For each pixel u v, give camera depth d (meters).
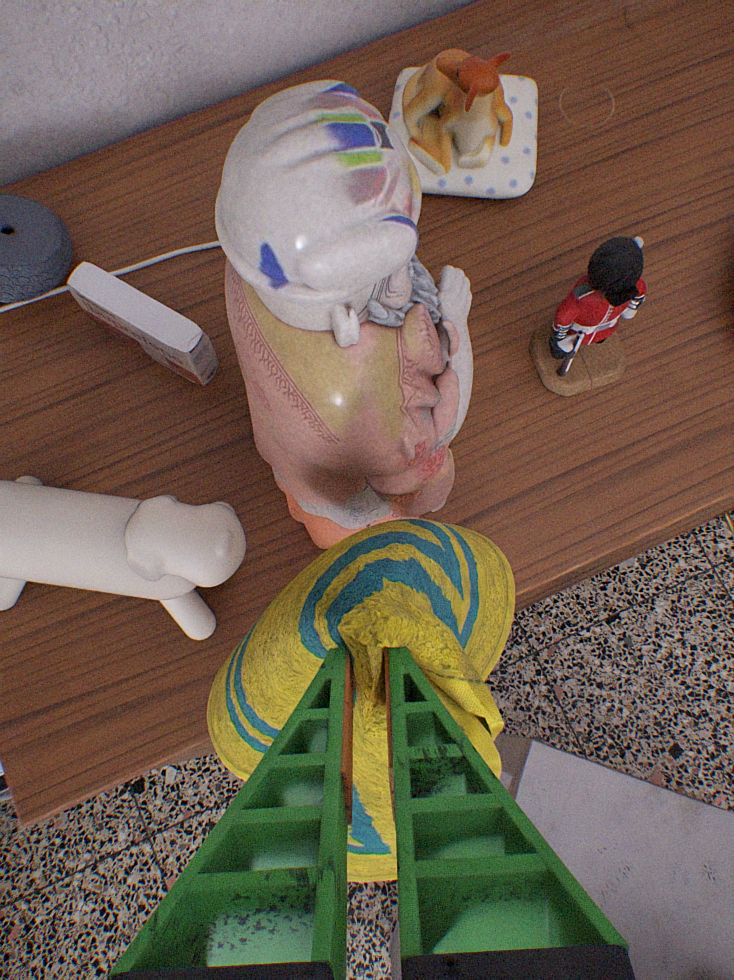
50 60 0.596
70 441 0.609
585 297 0.524
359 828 0.321
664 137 0.670
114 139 0.690
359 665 0.197
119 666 0.565
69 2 0.562
